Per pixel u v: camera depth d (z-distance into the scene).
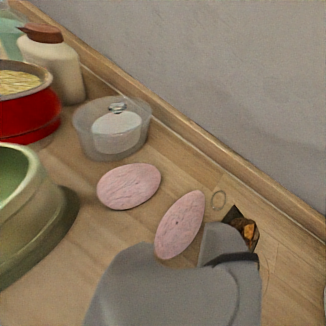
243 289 0.070
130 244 0.180
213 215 0.244
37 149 0.200
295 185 0.290
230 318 0.058
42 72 0.192
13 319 0.122
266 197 0.307
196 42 0.231
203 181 0.276
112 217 0.189
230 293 0.068
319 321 0.214
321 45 0.175
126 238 0.182
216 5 0.197
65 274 0.147
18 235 0.117
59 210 0.151
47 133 0.212
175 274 0.076
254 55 0.208
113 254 0.169
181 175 0.265
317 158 0.246
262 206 0.297
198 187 0.264
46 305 0.132
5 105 0.159
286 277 0.232
